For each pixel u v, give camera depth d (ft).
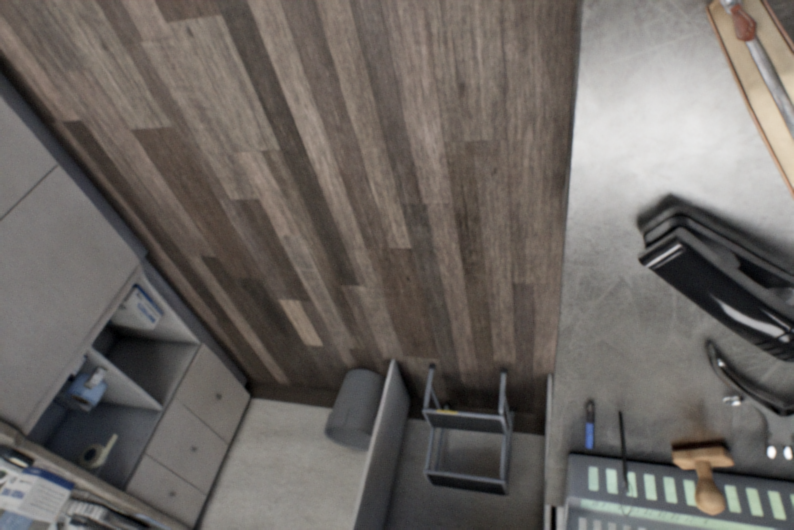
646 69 0.963
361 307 7.221
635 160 1.118
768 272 1.232
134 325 7.762
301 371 9.357
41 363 5.611
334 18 4.047
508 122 4.410
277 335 8.471
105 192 6.508
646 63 0.955
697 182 1.125
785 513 2.023
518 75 4.065
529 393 8.036
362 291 6.907
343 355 8.484
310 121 4.889
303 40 4.254
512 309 6.453
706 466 2.007
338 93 4.575
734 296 1.149
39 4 4.570
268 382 10.118
